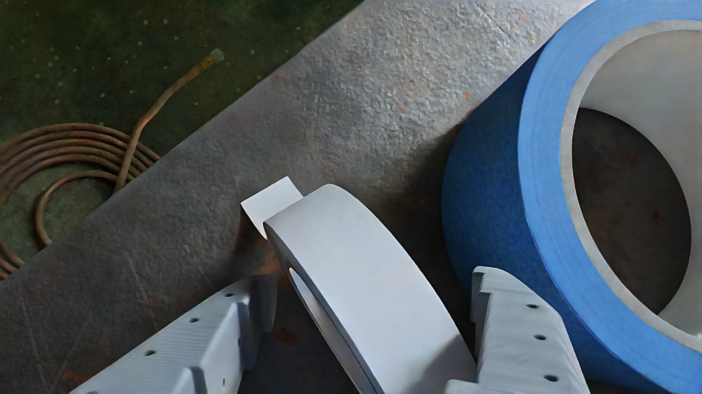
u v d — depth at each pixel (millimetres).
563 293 99
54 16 1052
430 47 162
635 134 168
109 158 997
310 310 123
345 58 155
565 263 101
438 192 151
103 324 127
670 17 120
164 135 1039
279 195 141
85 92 1029
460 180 136
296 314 136
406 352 78
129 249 132
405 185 150
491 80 163
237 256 137
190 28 1100
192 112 1060
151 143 1031
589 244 103
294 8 1156
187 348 70
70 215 973
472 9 168
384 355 77
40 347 123
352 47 157
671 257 161
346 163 148
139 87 1052
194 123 1056
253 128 145
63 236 130
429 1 165
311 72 152
